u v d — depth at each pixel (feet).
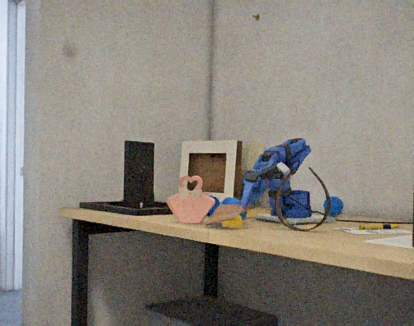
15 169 13.121
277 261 6.854
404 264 3.074
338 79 6.178
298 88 6.597
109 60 6.658
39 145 6.122
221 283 7.606
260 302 7.068
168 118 7.271
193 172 6.936
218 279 7.650
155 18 7.073
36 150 6.141
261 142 6.553
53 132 6.224
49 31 6.146
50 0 6.139
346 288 6.112
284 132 6.761
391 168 5.703
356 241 3.885
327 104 6.289
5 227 13.076
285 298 6.761
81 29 6.400
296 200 5.097
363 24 5.939
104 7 6.585
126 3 6.782
